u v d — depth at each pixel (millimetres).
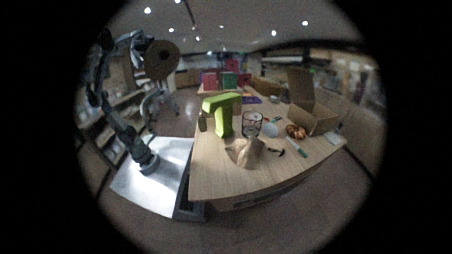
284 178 243
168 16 914
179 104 2885
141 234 270
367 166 487
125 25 552
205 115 545
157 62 110
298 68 487
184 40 2568
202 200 202
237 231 494
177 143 523
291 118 528
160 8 621
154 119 1924
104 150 633
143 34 115
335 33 750
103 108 172
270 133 377
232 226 536
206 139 406
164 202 238
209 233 470
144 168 306
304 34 1454
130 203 488
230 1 793
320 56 1627
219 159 320
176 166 391
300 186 790
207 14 1155
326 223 327
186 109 2535
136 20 609
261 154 335
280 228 463
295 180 434
